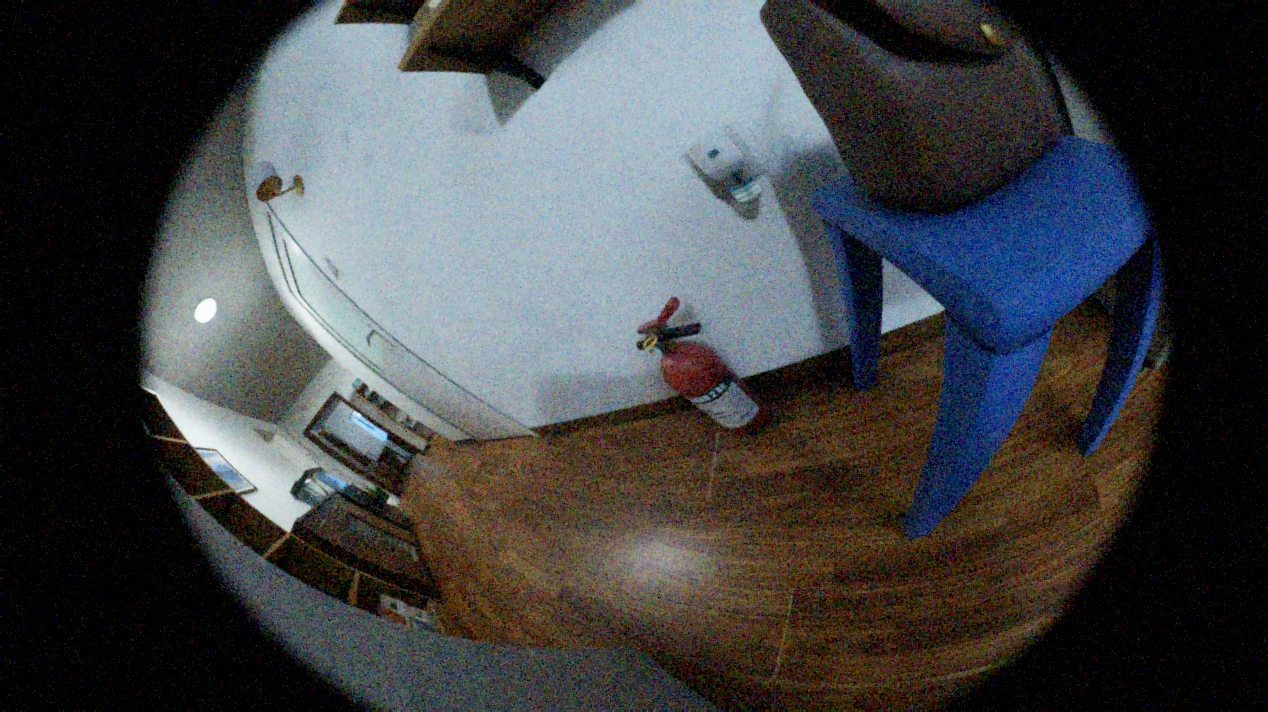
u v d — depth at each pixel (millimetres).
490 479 1322
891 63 51
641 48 209
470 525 1068
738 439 616
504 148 342
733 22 160
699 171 331
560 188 391
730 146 255
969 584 113
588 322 614
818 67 79
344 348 1329
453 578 779
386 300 740
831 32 52
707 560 421
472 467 1668
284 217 495
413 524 1709
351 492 1374
